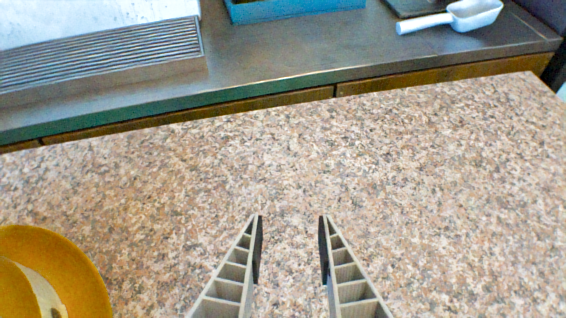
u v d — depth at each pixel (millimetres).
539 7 759
